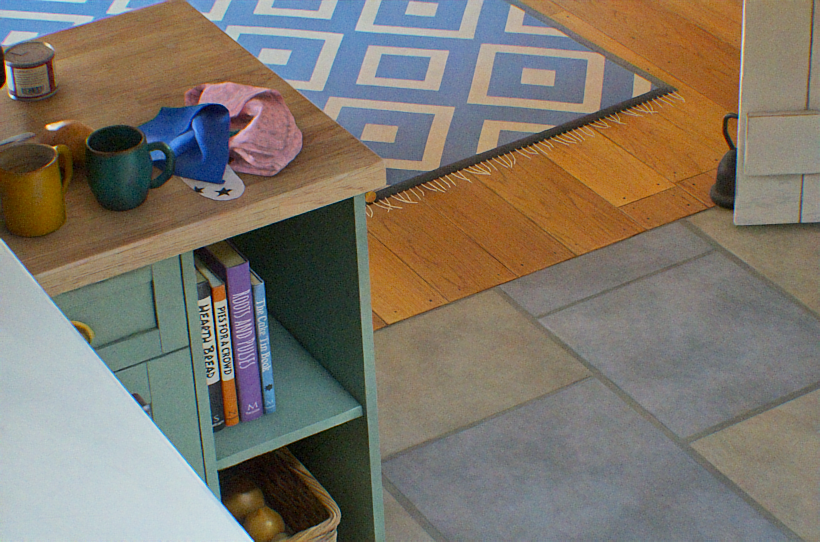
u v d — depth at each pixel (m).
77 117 2.909
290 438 2.957
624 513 3.563
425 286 4.198
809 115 4.173
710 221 4.372
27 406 0.908
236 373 2.934
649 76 4.938
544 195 4.489
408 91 4.914
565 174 4.563
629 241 4.316
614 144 4.670
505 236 4.351
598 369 3.931
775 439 3.724
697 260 4.243
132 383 2.749
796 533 3.501
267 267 3.169
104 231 2.640
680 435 3.746
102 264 2.602
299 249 3.033
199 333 2.771
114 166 2.634
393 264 4.274
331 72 5.015
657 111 4.791
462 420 3.809
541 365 3.948
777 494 3.591
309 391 3.036
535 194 4.494
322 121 2.869
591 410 3.820
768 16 4.077
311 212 2.951
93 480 0.870
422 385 3.907
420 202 4.483
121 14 3.195
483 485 3.644
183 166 2.746
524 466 3.685
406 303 4.147
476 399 3.863
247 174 2.751
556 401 3.848
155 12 3.195
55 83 2.970
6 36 5.266
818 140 4.204
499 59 5.039
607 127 4.738
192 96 2.915
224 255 2.873
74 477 0.858
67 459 0.874
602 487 3.626
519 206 4.453
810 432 3.737
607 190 4.497
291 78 4.995
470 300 4.149
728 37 5.114
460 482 3.653
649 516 3.553
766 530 3.509
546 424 3.788
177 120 2.860
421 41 5.141
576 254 4.282
